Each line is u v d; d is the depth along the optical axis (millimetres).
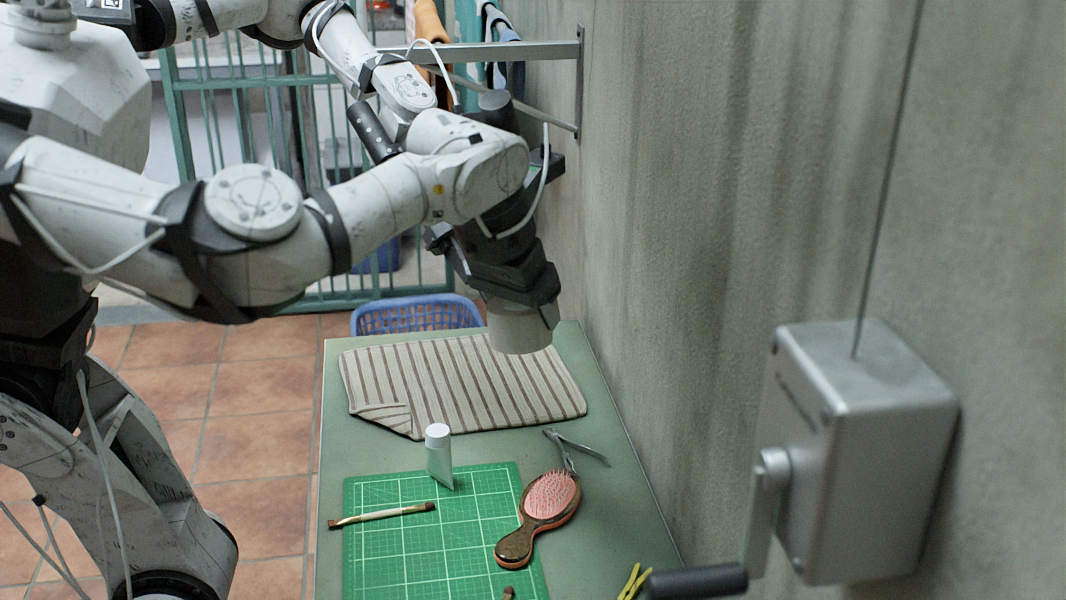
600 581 1152
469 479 1317
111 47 1014
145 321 3157
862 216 699
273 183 796
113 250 760
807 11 762
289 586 2117
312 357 2971
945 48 582
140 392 2790
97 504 1128
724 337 1009
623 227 1402
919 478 610
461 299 2751
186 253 753
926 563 645
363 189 865
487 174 924
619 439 1405
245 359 2958
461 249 1064
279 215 779
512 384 1523
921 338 632
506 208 996
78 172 765
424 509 1254
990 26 537
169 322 3158
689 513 1179
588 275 1671
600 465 1351
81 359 1141
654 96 1198
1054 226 498
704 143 1027
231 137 3643
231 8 1258
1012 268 534
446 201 907
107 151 948
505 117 981
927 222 615
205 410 2713
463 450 1379
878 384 597
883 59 654
